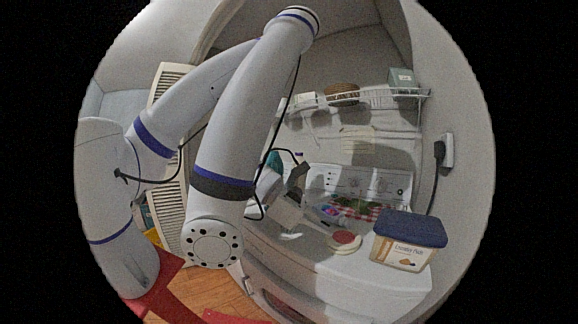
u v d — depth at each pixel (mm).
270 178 282
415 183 517
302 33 173
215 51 900
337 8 388
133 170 120
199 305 381
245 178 161
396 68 342
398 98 444
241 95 142
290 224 239
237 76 146
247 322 355
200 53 588
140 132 138
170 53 652
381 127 665
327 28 673
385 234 163
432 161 330
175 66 579
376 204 495
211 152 136
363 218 393
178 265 137
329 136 942
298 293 232
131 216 96
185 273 658
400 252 135
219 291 603
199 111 242
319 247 273
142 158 152
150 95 497
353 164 828
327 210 418
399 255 135
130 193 110
